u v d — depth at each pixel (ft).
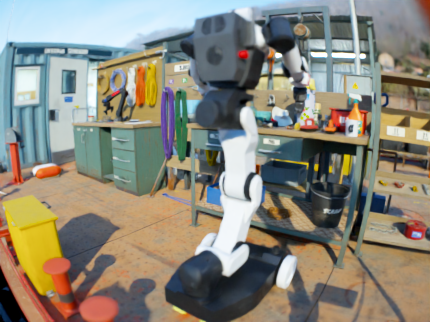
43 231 3.842
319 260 5.454
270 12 7.974
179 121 9.383
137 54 10.674
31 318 3.444
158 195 9.956
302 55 18.484
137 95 10.640
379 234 5.306
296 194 10.112
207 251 3.902
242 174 4.118
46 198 8.985
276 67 22.606
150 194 9.757
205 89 5.446
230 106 3.447
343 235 4.965
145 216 7.998
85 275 4.749
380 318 3.238
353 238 6.303
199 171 9.384
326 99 6.580
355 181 4.685
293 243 6.339
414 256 4.861
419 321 2.785
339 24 11.866
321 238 5.285
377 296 3.844
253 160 4.288
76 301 3.735
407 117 4.863
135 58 10.563
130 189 9.871
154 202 9.216
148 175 10.006
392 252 5.278
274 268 4.393
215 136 6.435
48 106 13.289
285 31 3.115
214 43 3.297
